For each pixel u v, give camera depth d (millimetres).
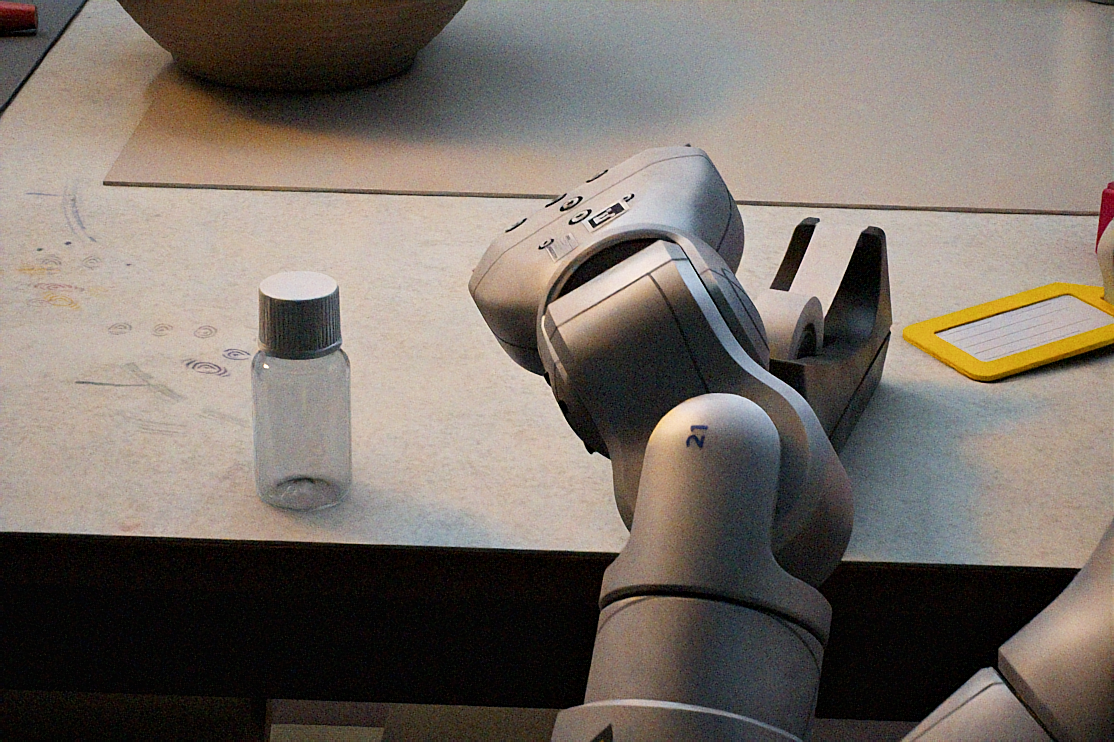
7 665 980
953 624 956
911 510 905
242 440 949
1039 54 1457
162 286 1095
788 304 923
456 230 1169
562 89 1373
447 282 1106
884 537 885
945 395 1002
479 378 1009
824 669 967
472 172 1239
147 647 974
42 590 965
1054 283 1096
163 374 1006
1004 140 1304
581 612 960
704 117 1331
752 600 596
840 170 1254
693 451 612
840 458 945
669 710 581
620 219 708
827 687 970
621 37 1473
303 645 971
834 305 984
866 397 980
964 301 1098
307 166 1243
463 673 973
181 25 1317
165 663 977
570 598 878
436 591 878
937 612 875
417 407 981
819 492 610
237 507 897
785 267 998
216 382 1000
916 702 971
